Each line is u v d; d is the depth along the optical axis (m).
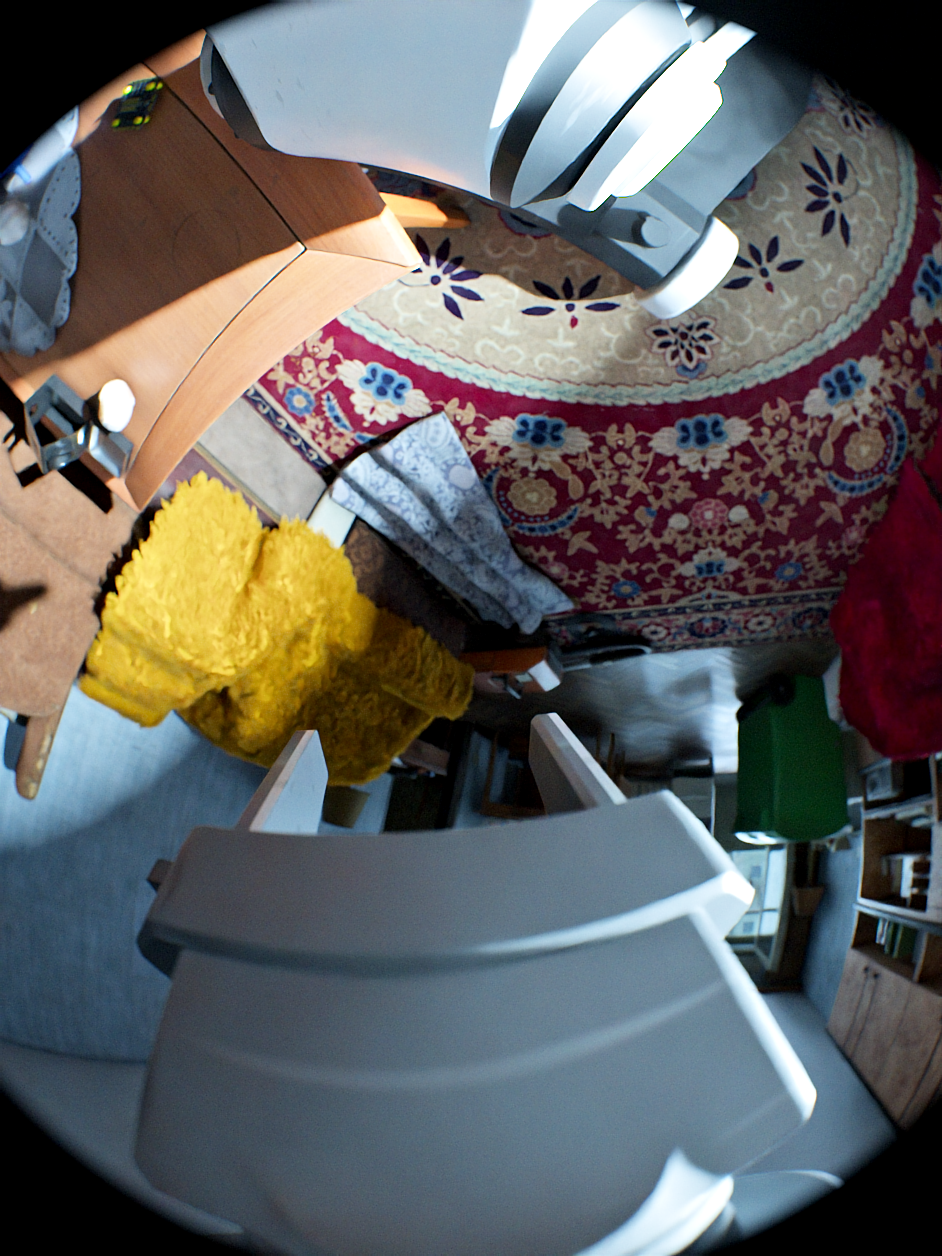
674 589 1.129
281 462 0.823
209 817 1.219
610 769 2.622
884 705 0.600
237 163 0.068
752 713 1.594
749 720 1.615
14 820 0.468
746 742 1.611
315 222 0.123
